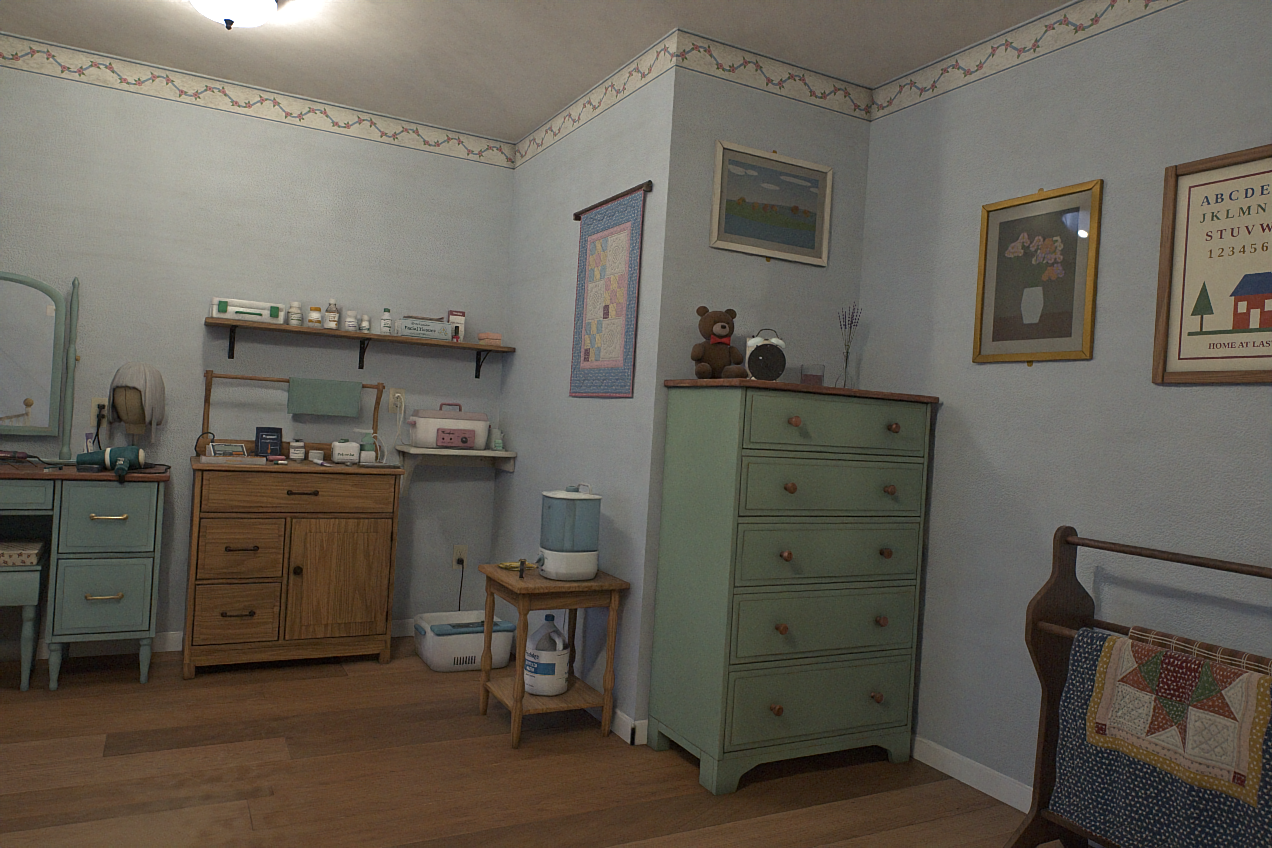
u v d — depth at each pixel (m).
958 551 2.791
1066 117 2.533
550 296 3.705
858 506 2.716
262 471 3.639
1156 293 2.272
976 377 2.766
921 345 2.977
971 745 2.706
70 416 3.325
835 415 2.661
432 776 2.512
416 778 2.492
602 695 2.961
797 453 2.603
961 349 2.825
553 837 2.196
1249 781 1.738
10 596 2.955
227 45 3.248
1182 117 2.238
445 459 4.067
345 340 3.858
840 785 2.629
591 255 3.332
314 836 2.126
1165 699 1.890
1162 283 2.236
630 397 3.010
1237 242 2.095
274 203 3.704
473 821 2.254
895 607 2.803
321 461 3.483
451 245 4.069
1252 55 2.098
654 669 2.844
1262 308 2.039
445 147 4.041
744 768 2.546
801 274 3.129
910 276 3.039
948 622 2.811
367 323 3.816
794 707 2.621
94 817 2.153
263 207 3.685
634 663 2.882
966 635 2.746
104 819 2.147
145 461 3.508
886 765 2.811
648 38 2.964
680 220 2.885
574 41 3.024
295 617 3.389
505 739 2.832
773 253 3.045
